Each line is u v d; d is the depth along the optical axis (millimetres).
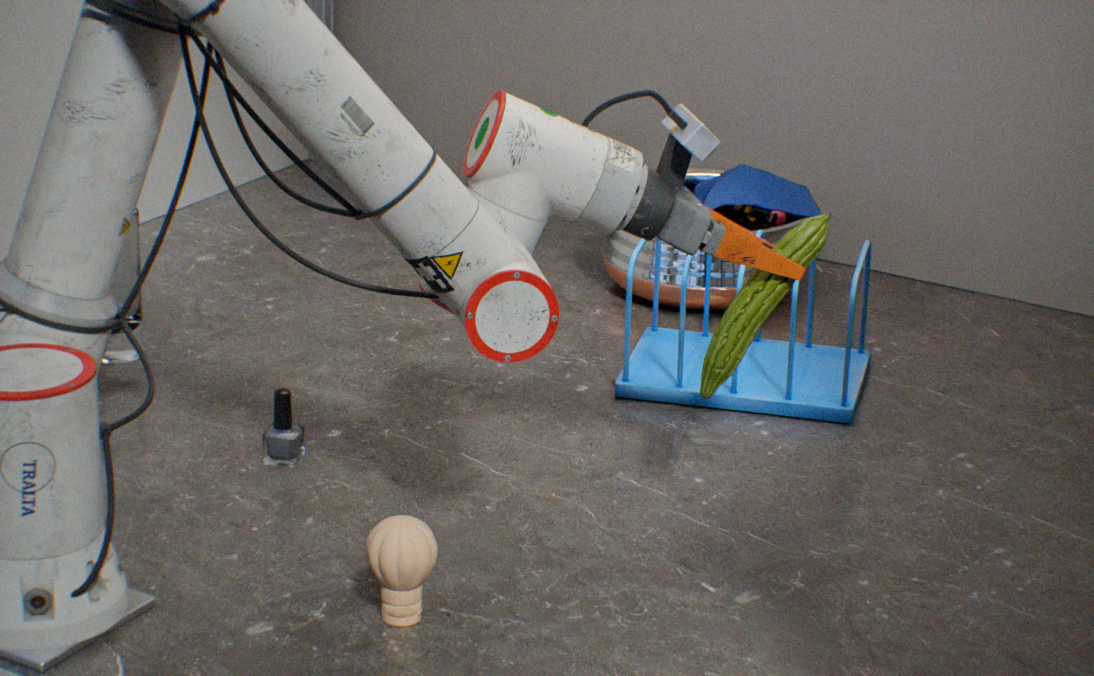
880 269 2813
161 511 2141
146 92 1911
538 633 1939
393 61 3107
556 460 2270
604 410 2391
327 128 1814
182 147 2956
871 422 2378
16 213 2718
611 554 2081
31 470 1838
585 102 2966
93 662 1875
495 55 3018
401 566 1910
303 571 2035
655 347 2512
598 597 2003
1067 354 2572
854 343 2588
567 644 1923
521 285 1887
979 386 2478
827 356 2499
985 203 2715
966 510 2186
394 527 1917
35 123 2714
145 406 1950
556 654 1906
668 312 2666
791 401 2379
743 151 2865
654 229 2016
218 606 1970
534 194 1978
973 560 2087
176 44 1912
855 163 2789
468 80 3052
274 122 3113
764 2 2790
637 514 2160
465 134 3080
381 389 2429
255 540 2090
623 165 1991
